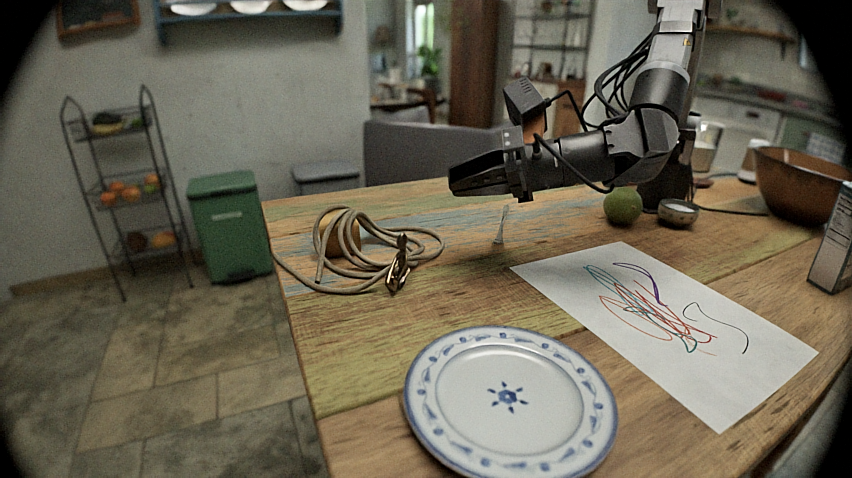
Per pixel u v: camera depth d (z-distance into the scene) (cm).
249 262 195.7
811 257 54.6
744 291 46.2
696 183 83.3
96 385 132.1
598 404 29.8
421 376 32.7
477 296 45.8
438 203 73.9
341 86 209.4
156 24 152.6
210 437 115.7
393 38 823.9
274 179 217.4
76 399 125.4
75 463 103.0
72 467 101.6
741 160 230.5
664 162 39.5
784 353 35.6
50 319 166.6
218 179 187.1
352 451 28.0
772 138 209.1
